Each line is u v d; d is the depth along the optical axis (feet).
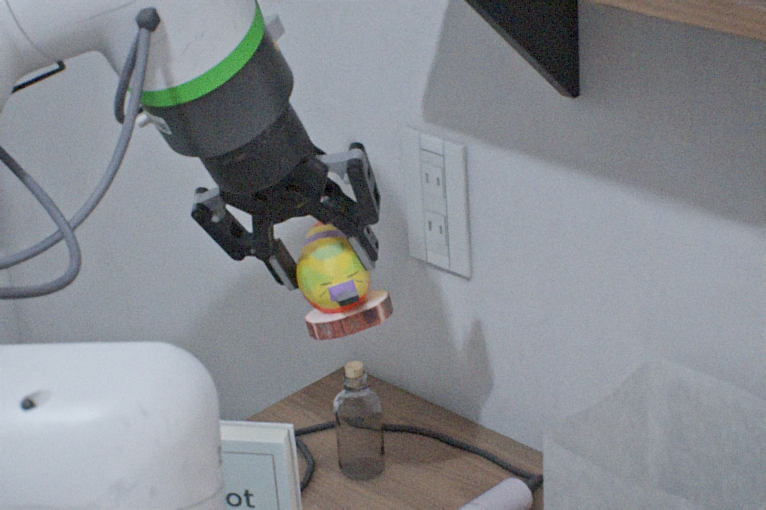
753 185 4.116
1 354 2.614
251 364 5.919
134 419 2.510
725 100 4.085
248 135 3.883
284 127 3.990
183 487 2.550
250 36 3.798
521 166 4.649
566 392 4.842
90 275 6.477
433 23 4.693
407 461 4.973
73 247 3.481
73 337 6.740
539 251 4.717
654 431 4.649
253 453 3.915
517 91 4.560
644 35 4.189
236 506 3.990
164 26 3.659
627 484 4.799
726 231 4.225
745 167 4.114
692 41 4.092
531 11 4.178
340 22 4.962
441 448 5.022
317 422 5.192
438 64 4.736
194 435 2.559
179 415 2.540
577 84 4.382
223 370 6.059
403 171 4.999
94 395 2.523
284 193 4.115
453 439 5.023
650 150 4.306
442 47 4.702
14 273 6.897
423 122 4.864
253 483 3.952
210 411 2.599
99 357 2.585
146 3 3.617
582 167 4.491
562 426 4.905
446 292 5.055
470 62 4.646
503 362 4.987
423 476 4.900
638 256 4.463
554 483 4.826
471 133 4.741
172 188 5.879
